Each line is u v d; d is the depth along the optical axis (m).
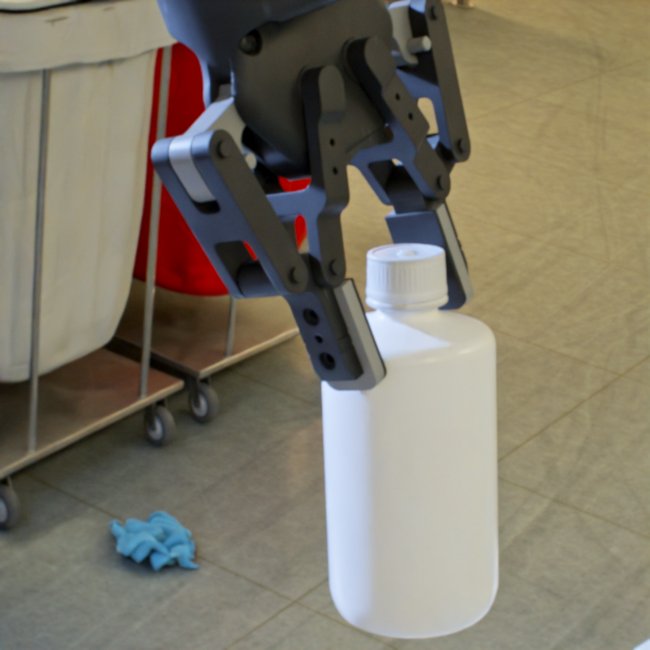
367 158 0.588
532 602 2.785
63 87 2.636
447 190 0.595
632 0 7.403
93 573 2.688
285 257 0.525
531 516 3.051
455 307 0.605
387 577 0.585
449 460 0.578
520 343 3.765
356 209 4.433
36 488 2.908
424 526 0.580
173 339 3.261
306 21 0.541
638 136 5.418
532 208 4.625
